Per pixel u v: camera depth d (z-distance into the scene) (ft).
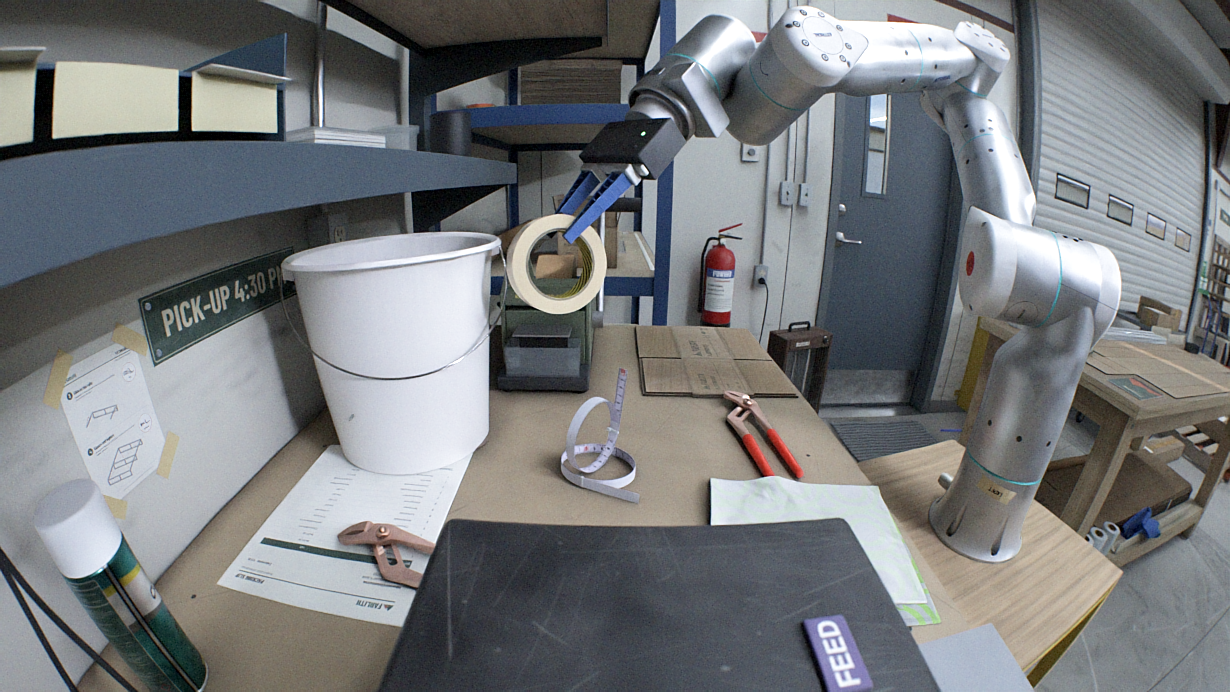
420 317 1.559
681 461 1.932
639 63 6.118
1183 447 5.249
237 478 1.592
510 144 6.556
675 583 0.665
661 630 0.583
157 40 0.898
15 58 0.167
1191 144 5.267
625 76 6.396
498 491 1.724
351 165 1.019
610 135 1.811
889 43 1.450
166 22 0.905
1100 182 6.206
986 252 1.319
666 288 3.831
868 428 7.891
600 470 1.871
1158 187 5.968
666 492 1.736
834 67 1.358
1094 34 4.983
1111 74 5.236
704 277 7.178
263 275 1.773
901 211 7.310
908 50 1.476
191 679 0.721
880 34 1.445
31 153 0.348
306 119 1.939
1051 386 1.281
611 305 7.723
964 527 1.626
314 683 0.884
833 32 1.360
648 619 0.602
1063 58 5.395
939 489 2.058
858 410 8.572
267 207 0.725
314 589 1.180
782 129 1.848
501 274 3.881
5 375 0.549
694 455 1.974
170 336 1.234
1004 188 1.392
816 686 0.475
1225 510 3.397
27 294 0.620
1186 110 4.948
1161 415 2.311
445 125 2.615
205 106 0.572
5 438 0.536
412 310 1.532
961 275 1.575
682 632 0.578
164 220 0.478
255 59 0.753
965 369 8.040
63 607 0.623
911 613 1.095
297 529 1.415
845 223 7.446
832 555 0.698
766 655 0.531
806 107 1.643
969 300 1.465
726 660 0.530
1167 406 2.274
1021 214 1.325
